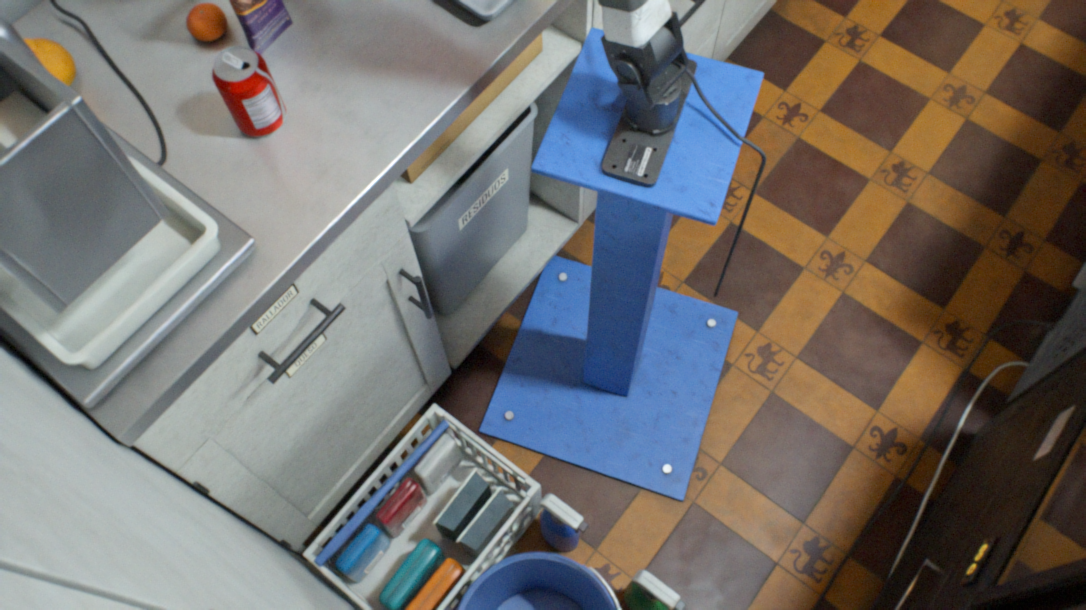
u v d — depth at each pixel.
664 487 1.860
